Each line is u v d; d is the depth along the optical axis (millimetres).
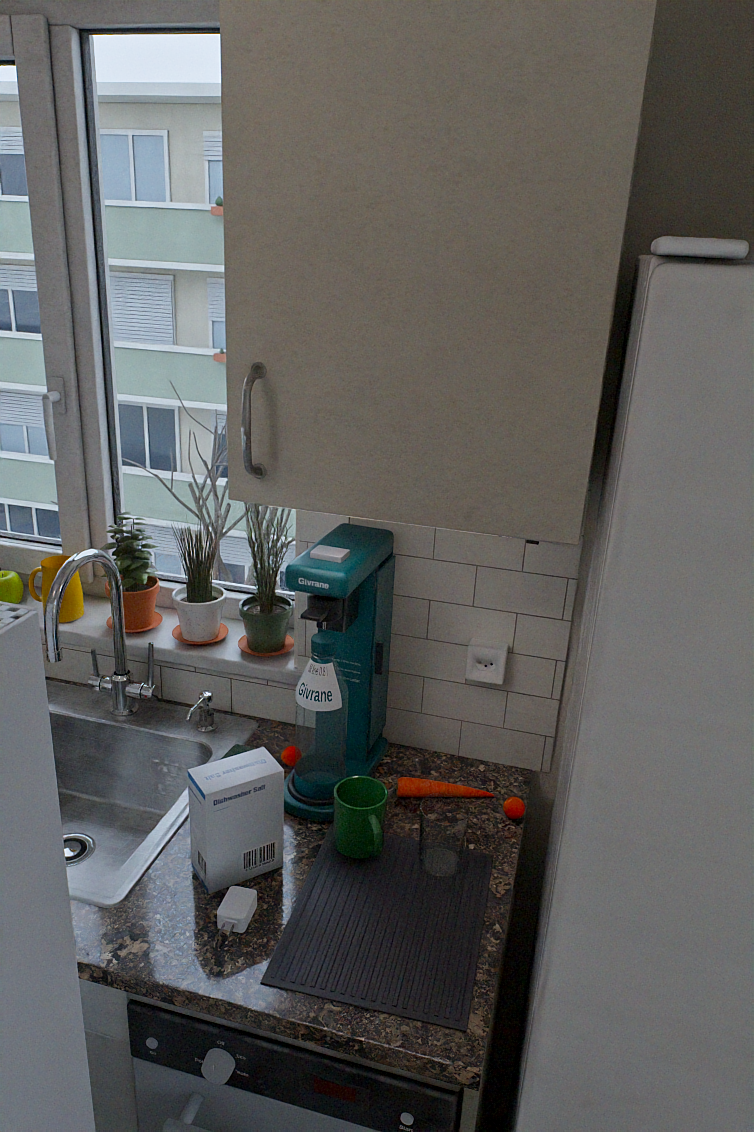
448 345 960
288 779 1392
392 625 1470
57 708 1606
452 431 993
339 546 1289
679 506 614
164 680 1645
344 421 1024
